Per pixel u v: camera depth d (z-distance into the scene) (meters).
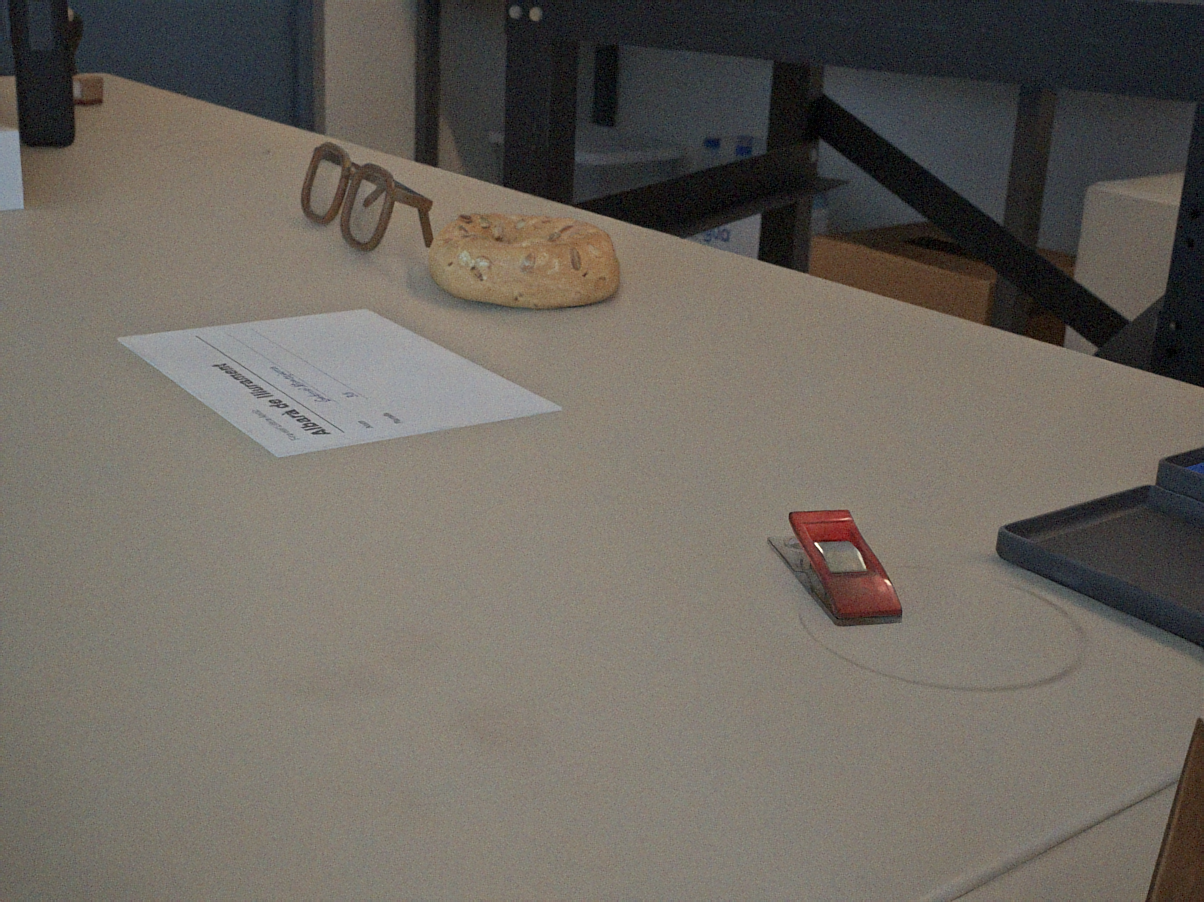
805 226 1.580
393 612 0.392
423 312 0.665
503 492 0.472
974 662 0.380
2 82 1.296
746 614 0.400
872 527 0.459
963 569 0.433
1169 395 0.600
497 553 0.429
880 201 3.299
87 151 1.002
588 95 3.905
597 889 0.287
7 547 0.418
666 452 0.513
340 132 3.507
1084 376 0.619
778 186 1.498
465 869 0.291
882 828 0.310
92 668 0.357
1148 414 0.576
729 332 0.657
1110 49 0.923
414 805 0.310
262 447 0.500
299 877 0.286
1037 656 0.385
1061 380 0.612
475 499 0.466
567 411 0.548
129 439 0.501
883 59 0.993
